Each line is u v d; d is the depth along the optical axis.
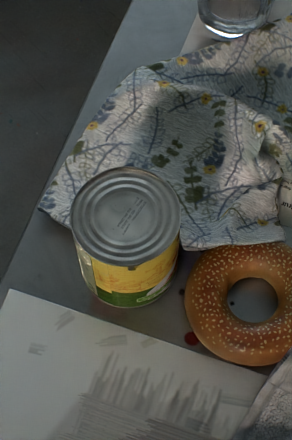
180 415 0.640
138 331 0.671
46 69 1.804
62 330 0.665
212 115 0.709
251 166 0.692
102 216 0.599
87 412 0.641
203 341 0.645
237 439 0.629
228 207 0.700
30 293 0.682
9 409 0.642
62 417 0.640
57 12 1.858
